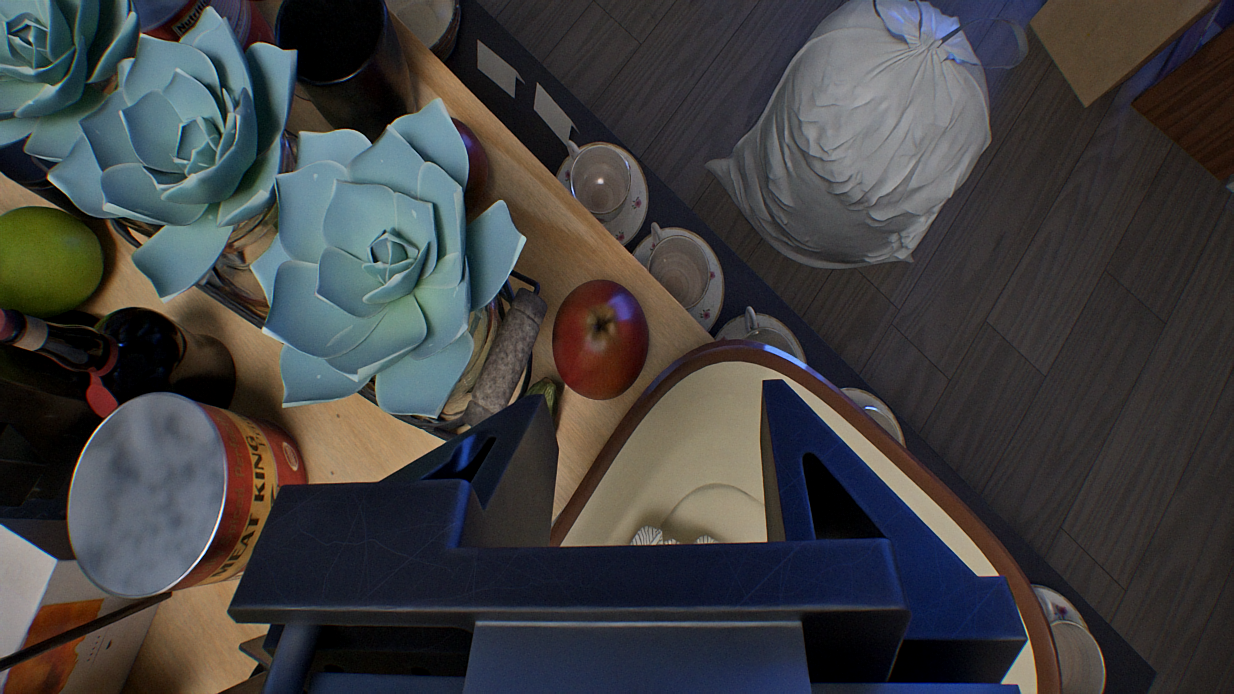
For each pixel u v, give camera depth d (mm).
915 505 341
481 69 926
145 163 262
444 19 905
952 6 1664
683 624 70
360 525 83
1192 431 1423
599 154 843
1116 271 1505
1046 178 1558
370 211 267
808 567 69
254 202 257
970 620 86
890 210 1096
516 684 69
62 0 300
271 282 269
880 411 751
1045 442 1421
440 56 875
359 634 84
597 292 394
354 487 87
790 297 1497
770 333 782
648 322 454
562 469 433
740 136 1587
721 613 68
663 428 369
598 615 71
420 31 910
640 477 384
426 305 271
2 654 314
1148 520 1382
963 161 1037
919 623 87
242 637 411
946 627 86
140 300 460
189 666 407
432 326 261
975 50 1636
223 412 370
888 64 980
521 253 466
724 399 375
